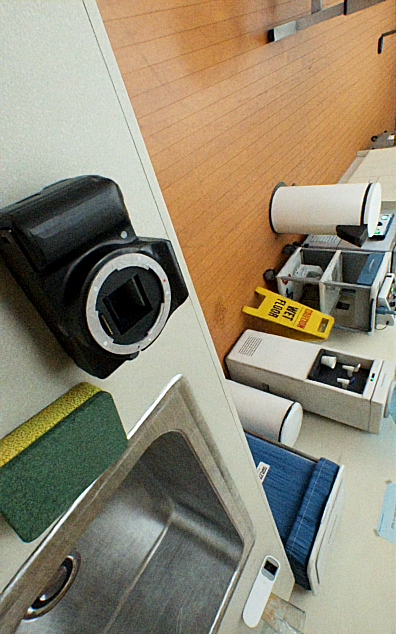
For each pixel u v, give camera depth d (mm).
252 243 2306
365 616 1394
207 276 1938
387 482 1737
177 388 370
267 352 2160
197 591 628
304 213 2272
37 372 234
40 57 200
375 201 2072
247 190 2128
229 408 489
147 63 1330
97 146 241
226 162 1888
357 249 2509
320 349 2046
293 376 1959
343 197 2116
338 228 2171
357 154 4046
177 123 1523
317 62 2643
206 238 1864
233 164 1948
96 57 228
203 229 1827
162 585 646
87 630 576
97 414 245
